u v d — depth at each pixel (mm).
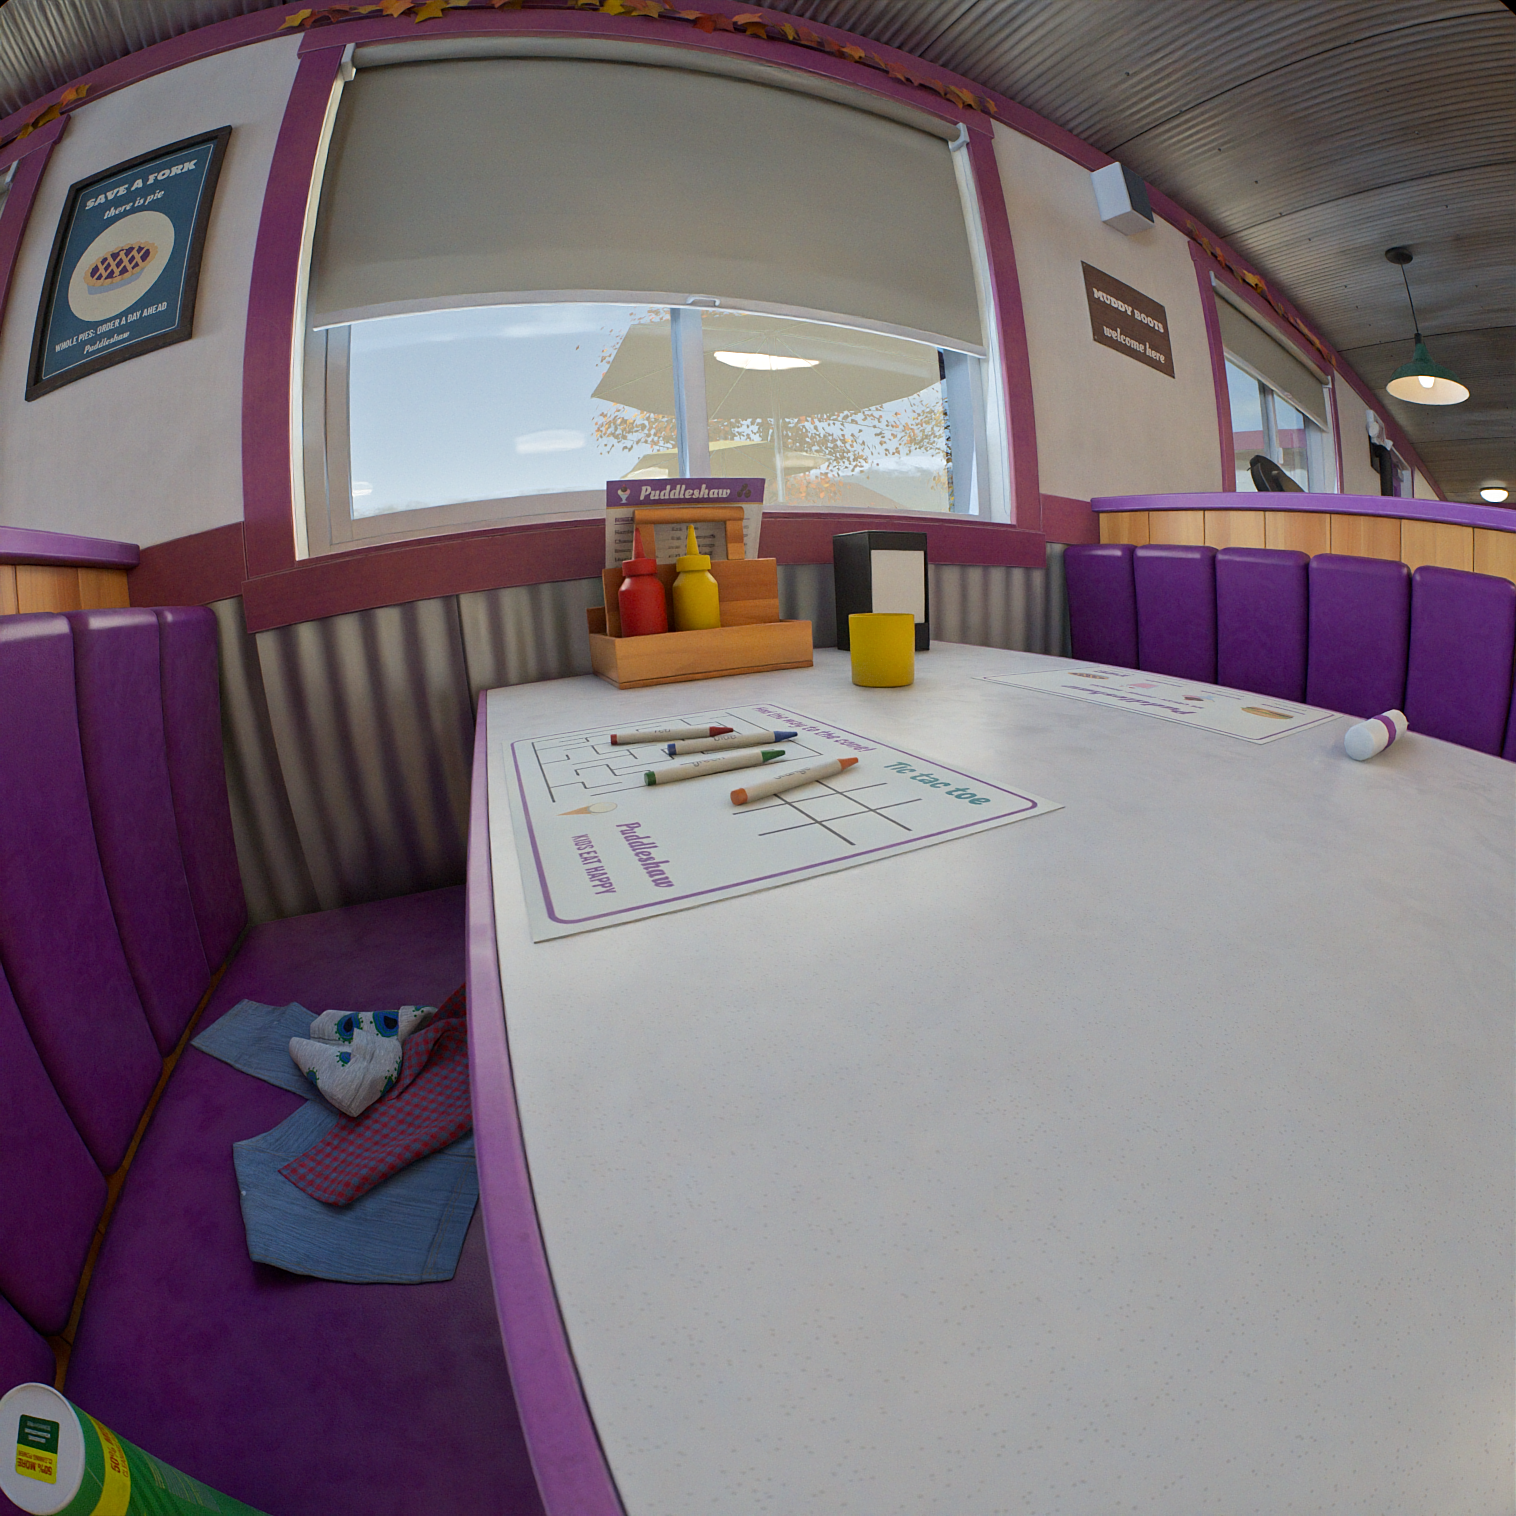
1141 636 1113
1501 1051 84
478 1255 336
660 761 415
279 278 549
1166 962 165
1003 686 632
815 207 851
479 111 574
